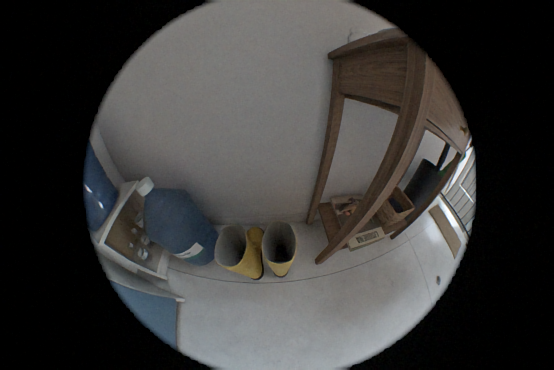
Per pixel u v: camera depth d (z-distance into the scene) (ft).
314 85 0.888
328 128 1.115
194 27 0.304
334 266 1.626
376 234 1.343
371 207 0.621
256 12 0.333
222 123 1.071
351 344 0.522
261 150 1.329
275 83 0.869
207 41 0.470
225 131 1.133
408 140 0.322
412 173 1.792
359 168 1.603
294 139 1.270
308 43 0.596
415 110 0.239
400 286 1.007
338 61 0.623
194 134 1.090
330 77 0.824
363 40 0.264
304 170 1.563
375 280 1.277
